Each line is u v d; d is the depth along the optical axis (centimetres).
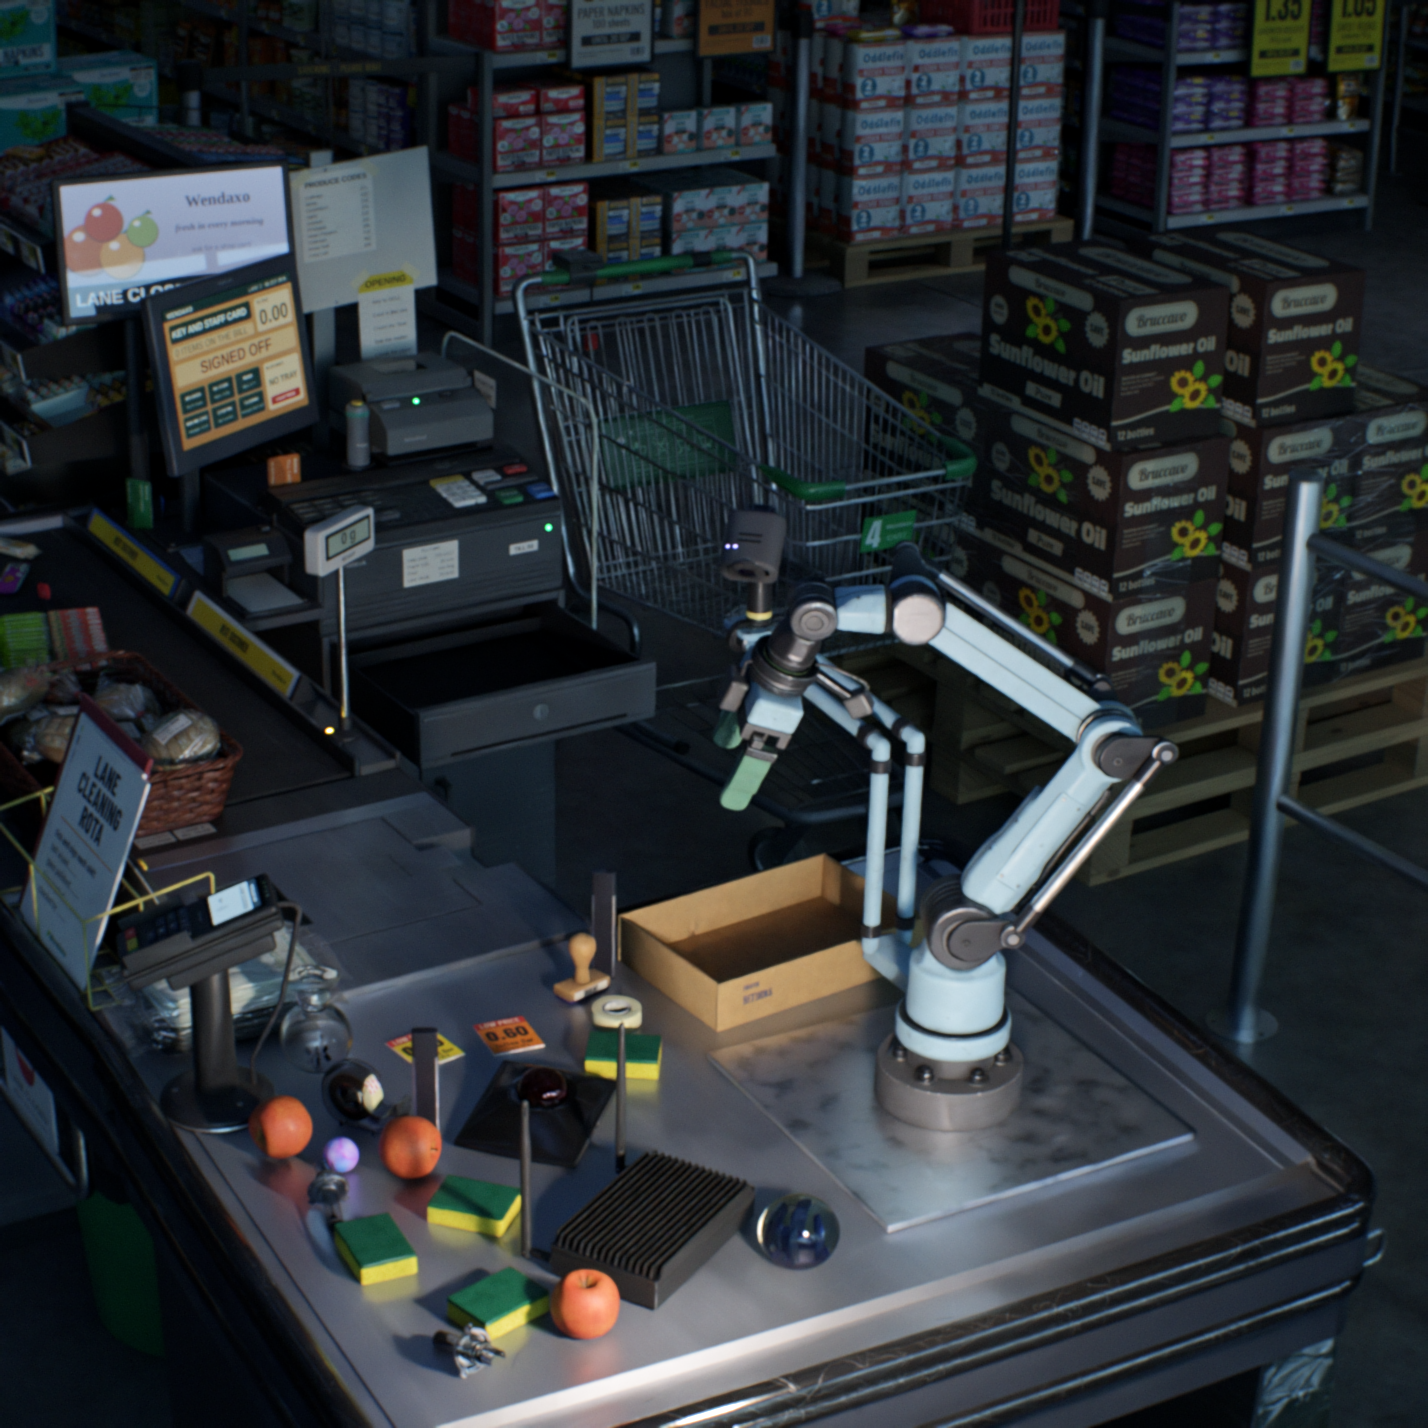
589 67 832.0
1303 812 452.8
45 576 429.2
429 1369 249.2
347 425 455.7
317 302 461.1
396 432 443.5
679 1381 250.7
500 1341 253.5
